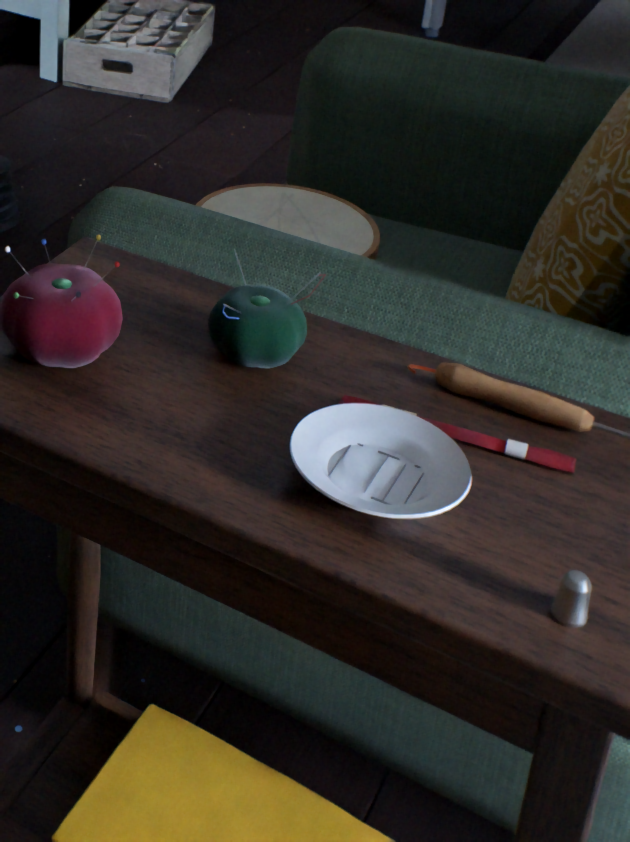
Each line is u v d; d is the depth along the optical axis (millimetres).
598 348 918
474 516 734
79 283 850
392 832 1335
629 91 1086
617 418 828
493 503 745
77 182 2726
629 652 647
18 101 3127
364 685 1112
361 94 1513
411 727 1100
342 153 1553
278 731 1440
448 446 764
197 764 1063
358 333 908
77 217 1139
